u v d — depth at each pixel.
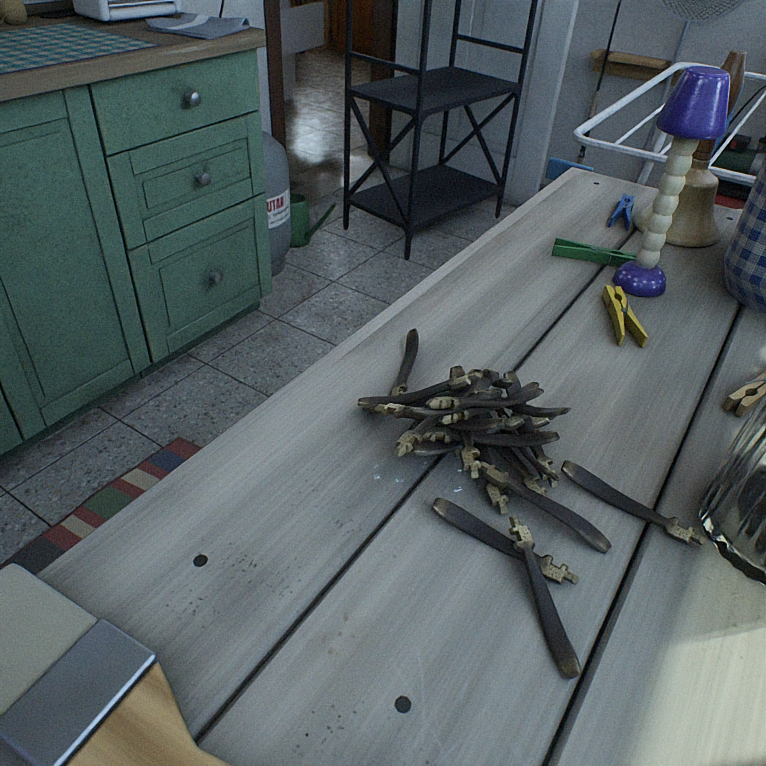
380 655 0.268
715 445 0.380
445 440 0.341
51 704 0.232
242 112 1.579
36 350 1.356
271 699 0.251
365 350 0.439
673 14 2.202
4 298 1.255
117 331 1.524
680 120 0.434
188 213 1.559
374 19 2.814
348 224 2.517
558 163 0.773
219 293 1.769
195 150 1.502
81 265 1.367
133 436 1.562
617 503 0.335
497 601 0.291
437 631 0.278
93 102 1.249
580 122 2.620
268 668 0.261
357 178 2.948
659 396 0.415
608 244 0.589
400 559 0.306
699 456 0.372
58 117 1.199
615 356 0.448
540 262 0.554
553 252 0.563
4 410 1.344
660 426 0.392
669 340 0.468
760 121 2.269
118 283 1.464
